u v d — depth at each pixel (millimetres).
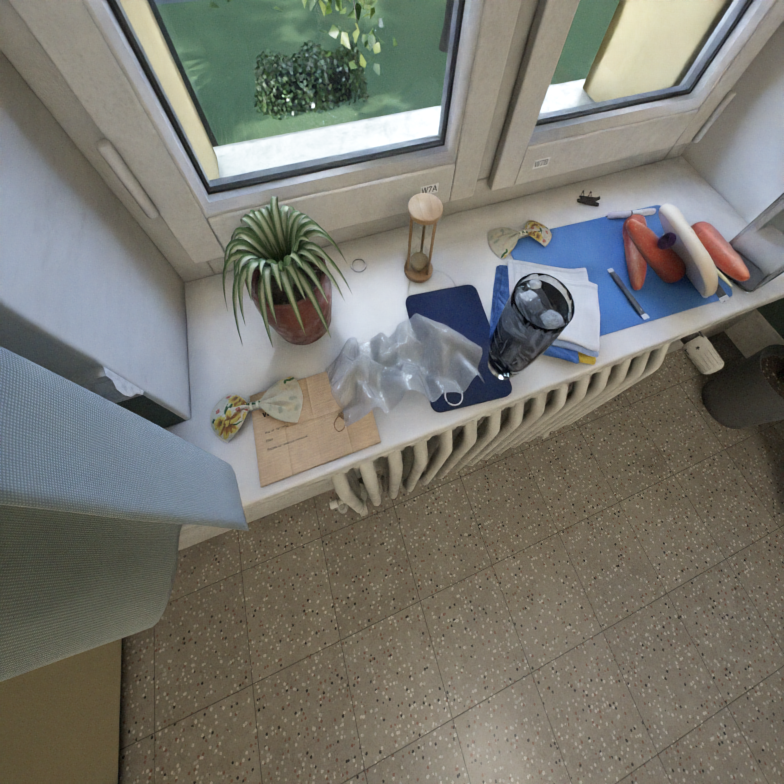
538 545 1164
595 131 582
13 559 195
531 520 1197
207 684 971
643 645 1057
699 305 569
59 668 765
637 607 1099
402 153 512
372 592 1083
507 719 968
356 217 540
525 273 562
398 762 920
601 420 1369
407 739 941
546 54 439
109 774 815
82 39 285
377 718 956
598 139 594
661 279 590
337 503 1049
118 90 318
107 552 262
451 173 538
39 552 210
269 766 906
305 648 1015
